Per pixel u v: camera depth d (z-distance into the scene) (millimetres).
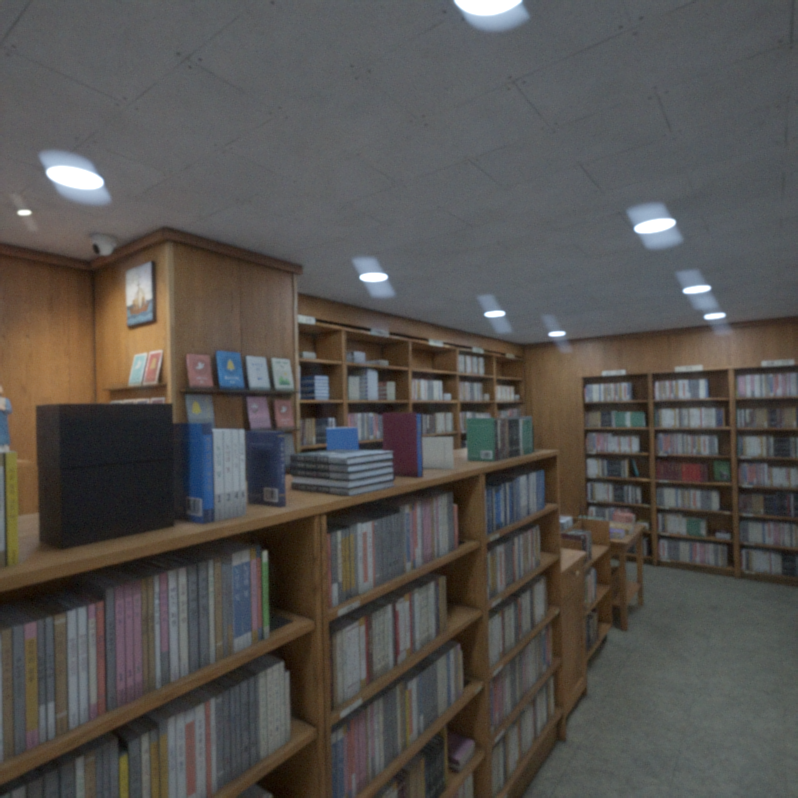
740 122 1587
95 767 902
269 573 1417
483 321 5094
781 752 2656
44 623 845
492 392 6261
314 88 1371
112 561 901
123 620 944
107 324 2771
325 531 1338
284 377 2885
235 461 1182
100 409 978
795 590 4927
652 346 6036
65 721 865
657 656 3699
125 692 945
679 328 5836
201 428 1116
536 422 6912
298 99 1418
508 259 2990
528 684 2458
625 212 2304
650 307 4567
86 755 890
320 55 1245
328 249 2729
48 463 955
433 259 2955
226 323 2625
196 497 1130
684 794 2386
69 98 1389
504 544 2279
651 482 5769
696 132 1639
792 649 3756
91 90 1358
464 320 5011
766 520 5365
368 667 1507
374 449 4836
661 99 1457
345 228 2423
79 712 884
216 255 2588
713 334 5660
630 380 6167
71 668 874
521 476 2454
